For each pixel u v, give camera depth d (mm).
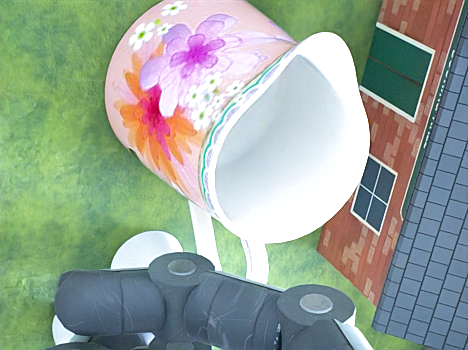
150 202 415
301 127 388
